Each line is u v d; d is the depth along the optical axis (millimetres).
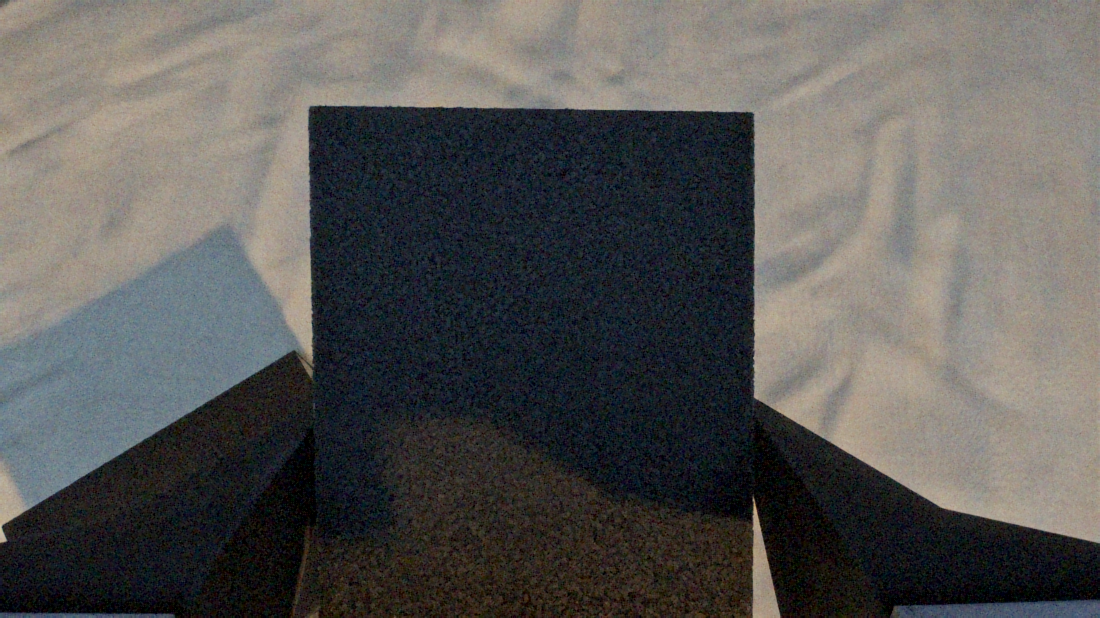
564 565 124
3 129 287
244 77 301
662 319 124
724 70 314
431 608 122
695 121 124
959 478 262
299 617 213
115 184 282
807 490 104
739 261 125
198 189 283
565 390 123
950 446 266
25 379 256
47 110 291
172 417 254
